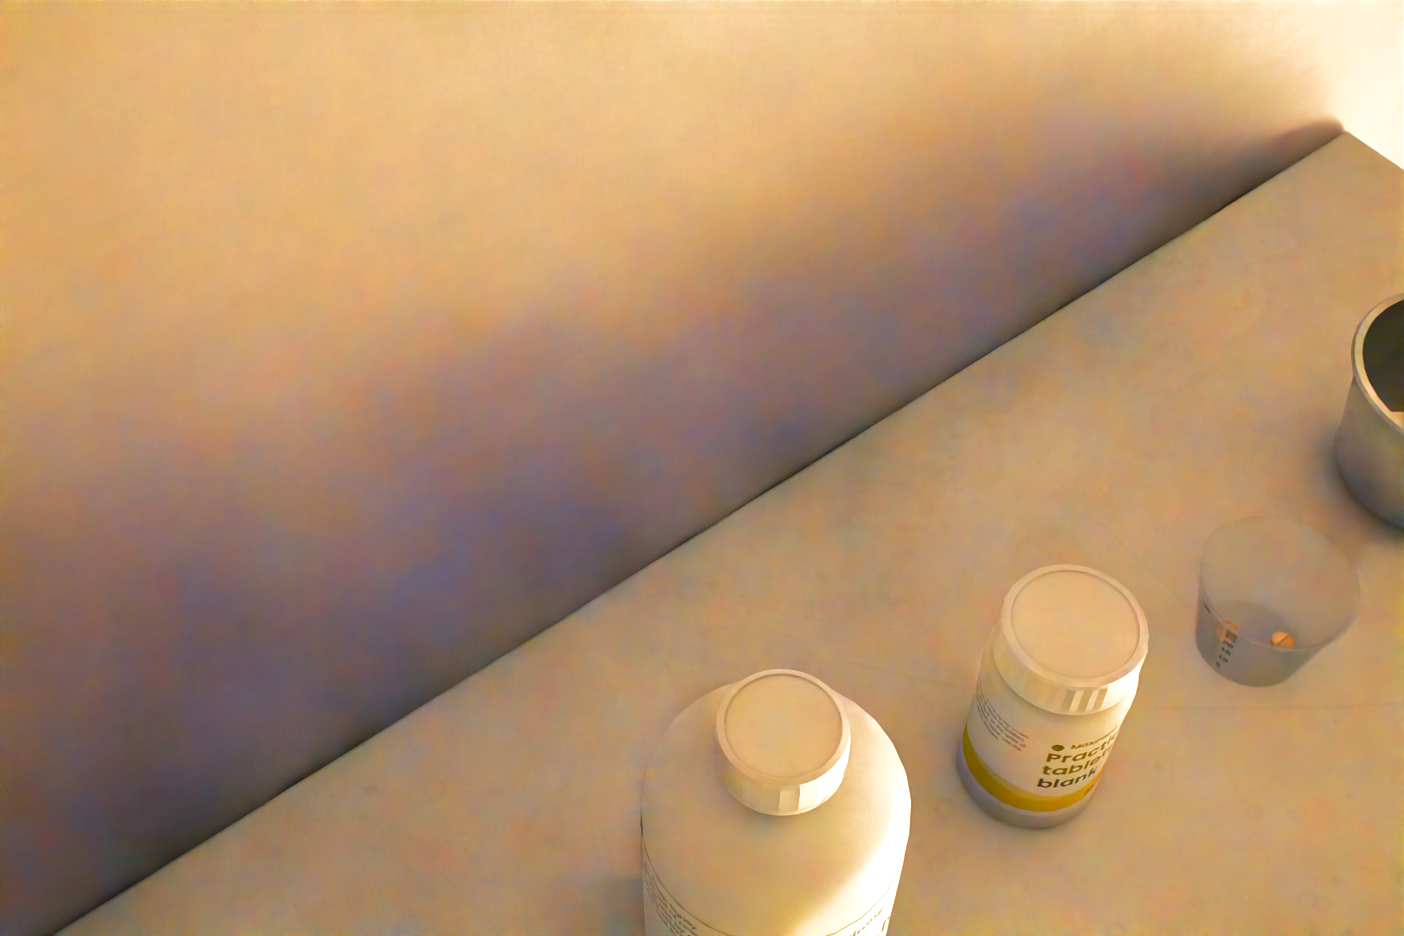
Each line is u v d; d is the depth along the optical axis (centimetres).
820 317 49.4
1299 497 54.0
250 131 31.9
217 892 46.0
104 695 40.2
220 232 33.1
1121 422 55.8
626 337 44.0
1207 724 49.1
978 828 47.1
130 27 28.9
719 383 48.4
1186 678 50.0
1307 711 49.4
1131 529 53.2
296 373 37.1
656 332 44.7
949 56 44.8
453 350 39.9
